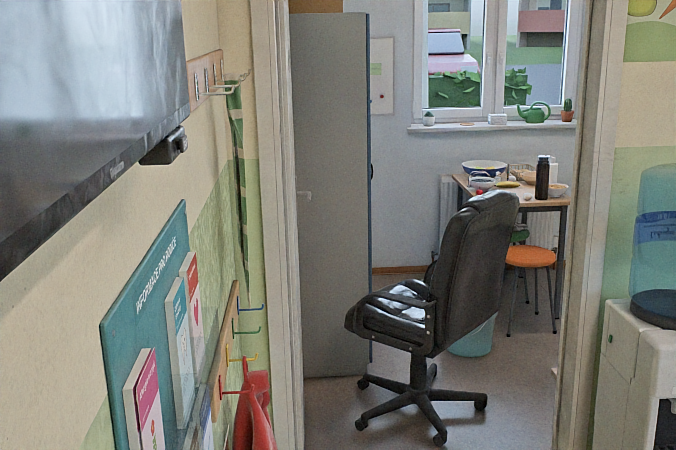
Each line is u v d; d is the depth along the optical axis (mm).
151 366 836
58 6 400
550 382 3487
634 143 2008
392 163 4794
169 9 742
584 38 2006
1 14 323
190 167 1318
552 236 5016
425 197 4878
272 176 1964
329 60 3130
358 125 3222
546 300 4487
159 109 671
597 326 2159
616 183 2040
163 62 699
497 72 4791
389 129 4725
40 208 362
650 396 1812
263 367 2149
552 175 4127
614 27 1897
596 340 2186
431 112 4846
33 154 355
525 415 3204
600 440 2132
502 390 3422
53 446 576
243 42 1866
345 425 3157
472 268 2798
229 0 1834
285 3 2248
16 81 337
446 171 4832
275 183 1971
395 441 3030
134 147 569
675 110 1986
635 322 1899
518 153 4823
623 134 1998
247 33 1860
